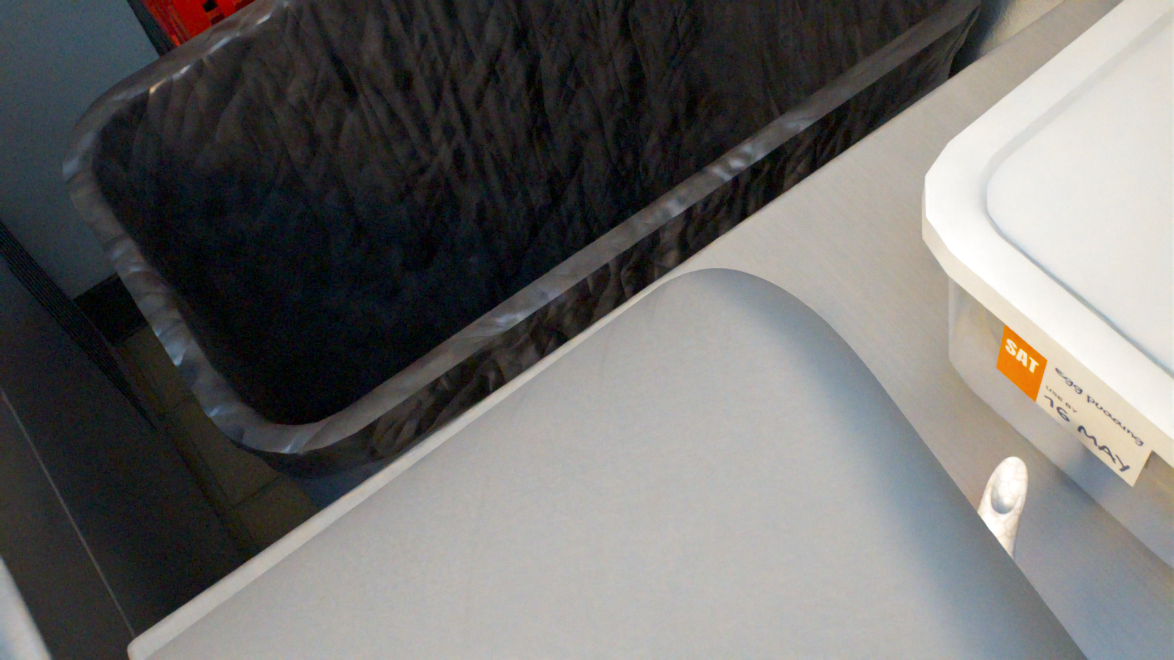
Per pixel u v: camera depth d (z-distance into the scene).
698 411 0.060
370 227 1.039
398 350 1.169
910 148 0.586
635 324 0.078
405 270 1.100
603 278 0.749
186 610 0.522
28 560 0.587
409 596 0.064
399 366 1.186
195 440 1.580
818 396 0.054
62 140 1.403
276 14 0.853
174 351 0.741
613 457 0.061
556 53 1.031
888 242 0.566
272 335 1.051
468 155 1.051
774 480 0.052
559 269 0.739
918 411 0.529
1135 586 0.488
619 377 0.070
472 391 0.764
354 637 0.064
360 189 1.004
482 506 0.067
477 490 0.070
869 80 0.777
